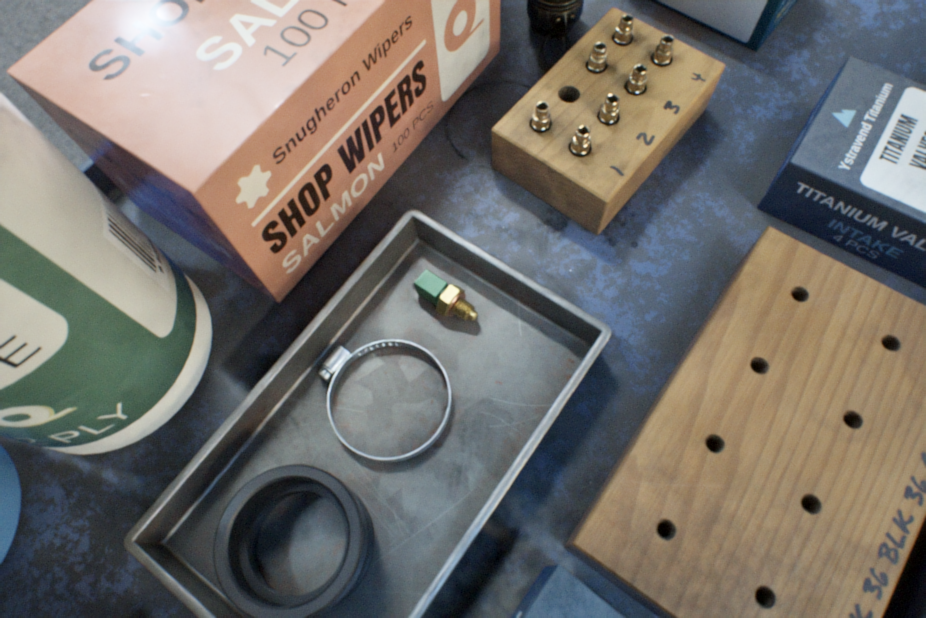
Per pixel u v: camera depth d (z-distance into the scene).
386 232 0.377
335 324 0.339
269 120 0.271
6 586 0.306
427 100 0.380
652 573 0.261
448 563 0.273
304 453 0.322
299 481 0.292
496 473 0.313
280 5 0.296
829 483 0.272
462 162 0.395
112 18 0.298
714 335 0.301
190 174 0.259
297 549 0.303
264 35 0.289
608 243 0.367
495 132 0.358
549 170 0.350
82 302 0.245
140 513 0.317
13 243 0.208
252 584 0.277
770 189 0.353
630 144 0.348
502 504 0.311
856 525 0.265
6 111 0.213
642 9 0.440
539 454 0.320
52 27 0.644
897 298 0.305
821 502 0.269
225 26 0.292
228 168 0.265
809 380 0.290
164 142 0.266
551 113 0.360
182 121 0.270
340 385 0.336
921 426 0.280
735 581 0.258
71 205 0.236
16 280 0.214
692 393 0.291
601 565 0.264
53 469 0.328
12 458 0.332
